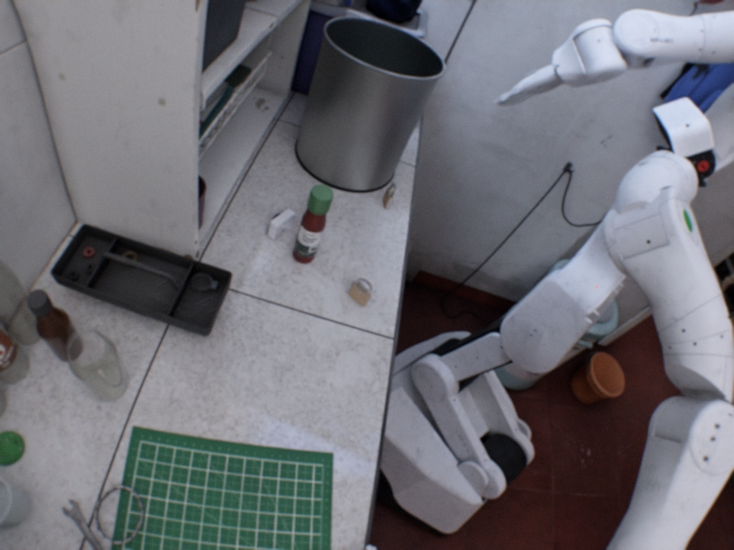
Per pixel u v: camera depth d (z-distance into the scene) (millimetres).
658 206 429
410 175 1044
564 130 1310
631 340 2403
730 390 376
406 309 1982
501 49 1136
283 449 578
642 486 405
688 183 494
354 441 622
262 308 703
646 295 456
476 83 1240
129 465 490
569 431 1867
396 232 910
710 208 1412
